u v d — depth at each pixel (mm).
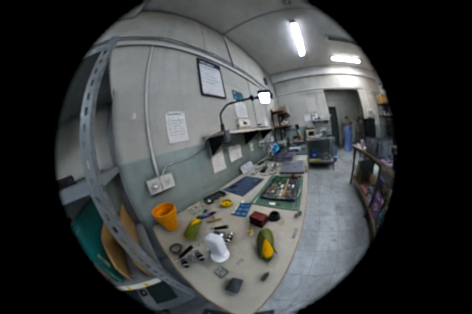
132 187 428
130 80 374
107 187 304
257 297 87
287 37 940
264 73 2341
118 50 191
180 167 677
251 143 1400
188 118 728
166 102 594
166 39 470
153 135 543
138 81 420
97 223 134
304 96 2326
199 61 766
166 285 201
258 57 1806
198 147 792
